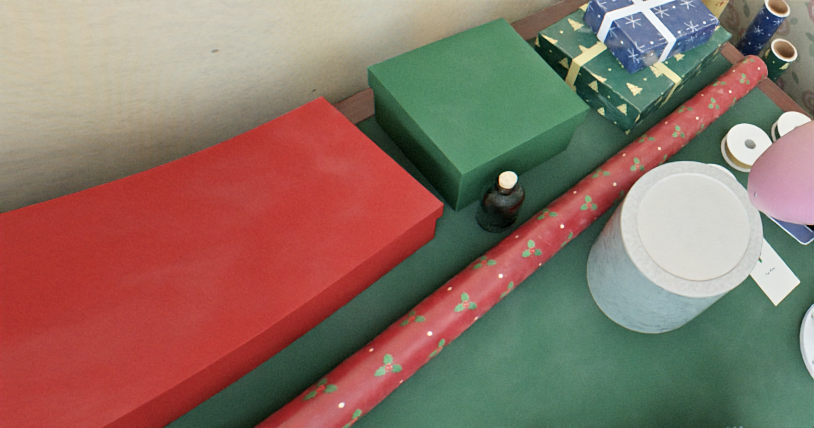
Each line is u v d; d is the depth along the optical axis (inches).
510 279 23.12
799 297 30.17
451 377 21.82
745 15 49.64
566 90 25.99
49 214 17.70
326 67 25.56
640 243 22.19
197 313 17.35
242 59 21.88
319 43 24.14
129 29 18.71
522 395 22.54
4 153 20.27
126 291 17.23
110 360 16.58
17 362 16.36
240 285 17.94
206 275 17.81
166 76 20.53
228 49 21.14
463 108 23.47
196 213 18.48
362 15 24.86
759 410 26.24
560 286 25.32
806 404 27.35
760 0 47.18
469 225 25.02
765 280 29.77
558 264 25.77
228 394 19.26
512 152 23.79
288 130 20.71
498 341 23.17
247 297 17.86
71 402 16.19
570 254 26.23
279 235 18.96
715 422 25.15
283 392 19.66
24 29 17.66
